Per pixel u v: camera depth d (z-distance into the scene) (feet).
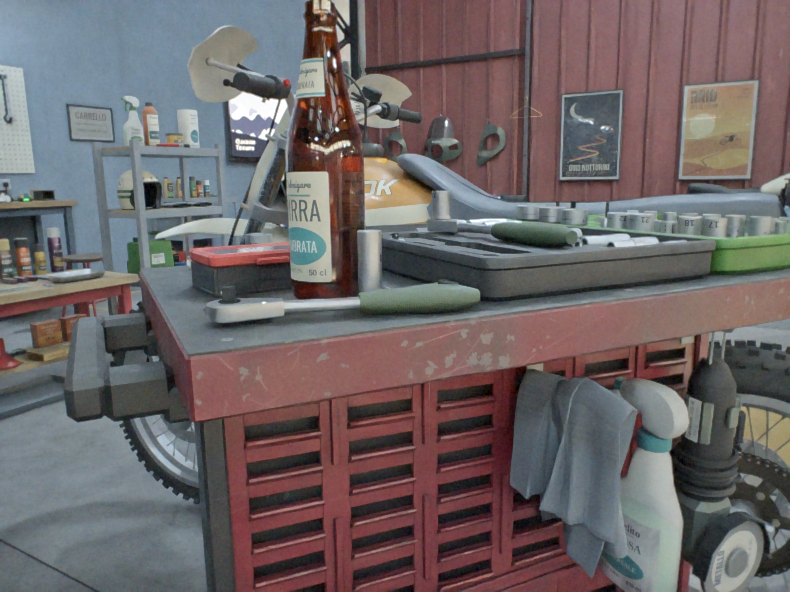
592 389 2.040
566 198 24.840
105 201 11.292
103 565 5.529
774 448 7.659
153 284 2.133
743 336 12.981
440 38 27.026
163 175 20.233
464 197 4.364
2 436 8.398
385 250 2.318
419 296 1.576
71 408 1.429
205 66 3.972
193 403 1.283
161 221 20.310
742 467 3.956
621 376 2.617
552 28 24.041
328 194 1.679
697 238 2.145
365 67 30.471
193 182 20.612
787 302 2.129
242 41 4.162
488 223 2.896
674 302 1.877
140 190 10.688
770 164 21.103
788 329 13.579
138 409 1.487
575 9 23.498
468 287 1.635
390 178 4.536
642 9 22.332
